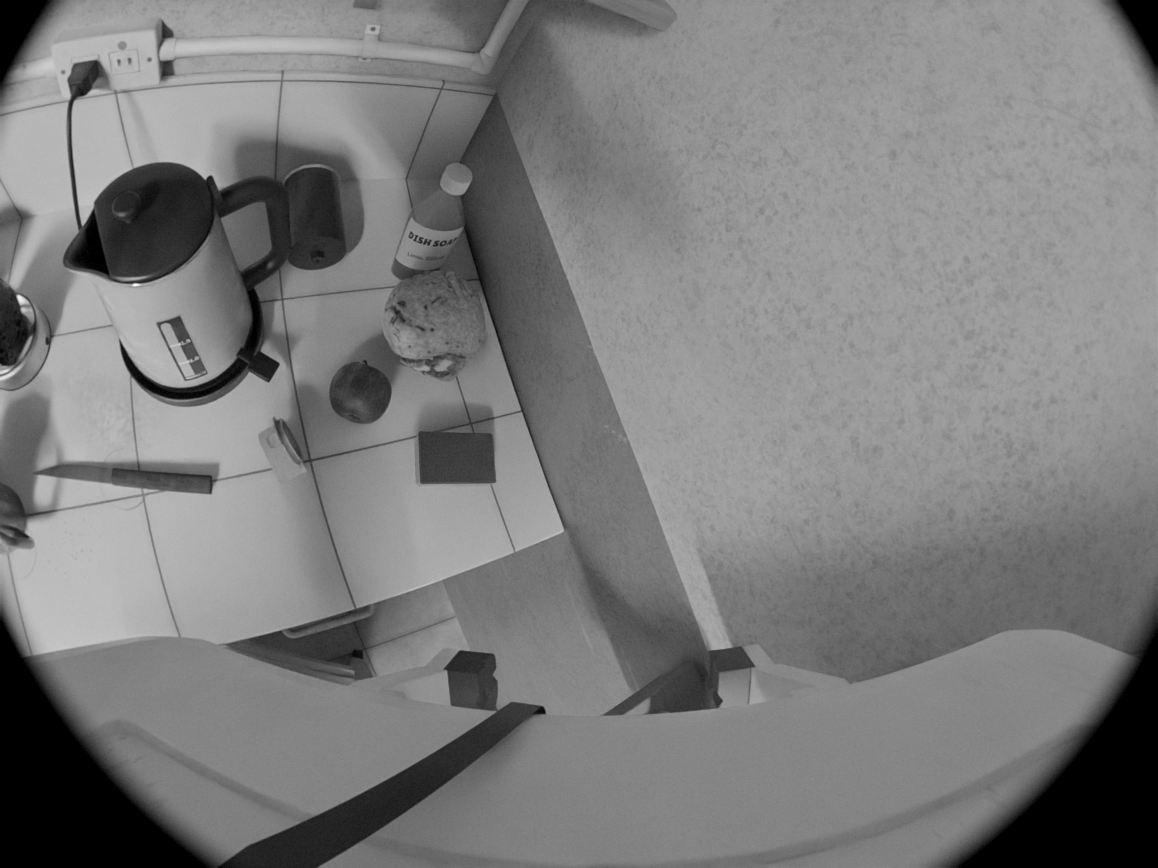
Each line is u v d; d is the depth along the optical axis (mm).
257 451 411
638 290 410
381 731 53
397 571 443
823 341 279
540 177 504
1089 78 112
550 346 537
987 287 189
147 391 343
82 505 272
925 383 226
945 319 212
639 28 350
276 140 463
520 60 502
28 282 285
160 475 330
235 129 413
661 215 374
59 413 283
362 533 440
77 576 241
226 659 63
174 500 339
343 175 579
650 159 372
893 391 244
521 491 559
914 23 182
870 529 261
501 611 836
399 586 437
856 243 250
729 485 358
